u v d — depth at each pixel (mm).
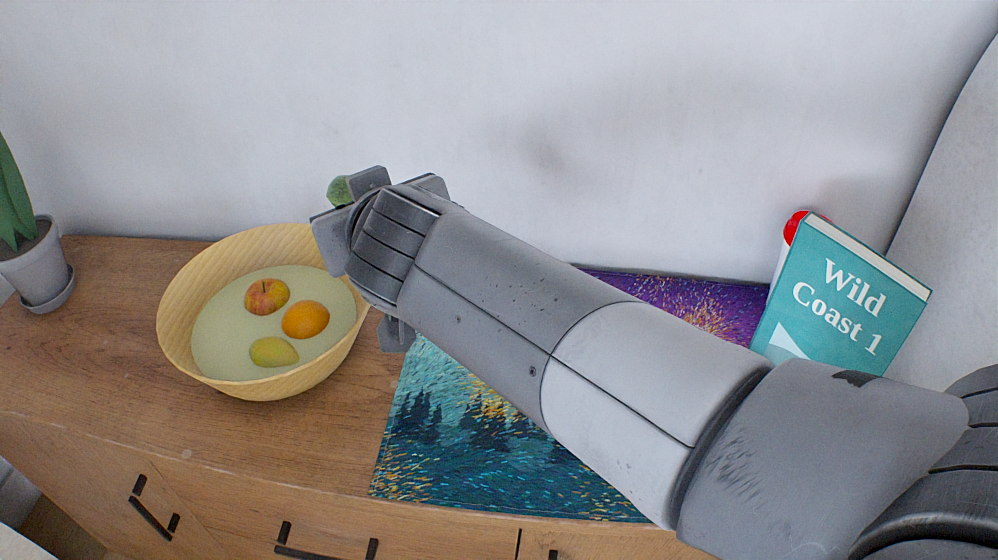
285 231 774
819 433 145
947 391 145
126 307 796
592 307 233
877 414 137
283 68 708
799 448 147
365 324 778
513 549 652
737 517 155
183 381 699
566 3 615
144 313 787
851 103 629
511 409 680
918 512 104
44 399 660
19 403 651
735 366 189
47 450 722
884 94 608
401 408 680
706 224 800
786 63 615
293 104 746
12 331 752
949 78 571
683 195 773
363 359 734
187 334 683
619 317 225
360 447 640
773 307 645
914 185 687
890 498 119
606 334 220
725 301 814
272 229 771
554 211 821
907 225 693
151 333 758
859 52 579
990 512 90
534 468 623
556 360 227
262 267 782
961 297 561
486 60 678
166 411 662
